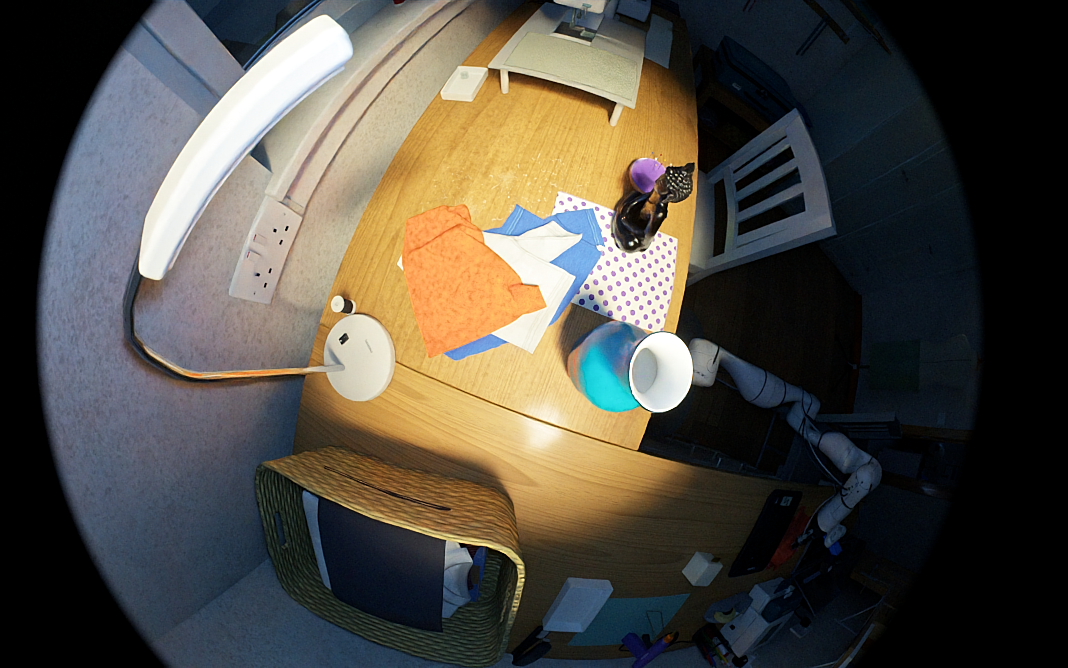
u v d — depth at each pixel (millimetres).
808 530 277
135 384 92
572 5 304
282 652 136
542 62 383
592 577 385
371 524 277
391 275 435
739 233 1217
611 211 440
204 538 166
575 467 407
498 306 400
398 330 427
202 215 161
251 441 324
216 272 210
